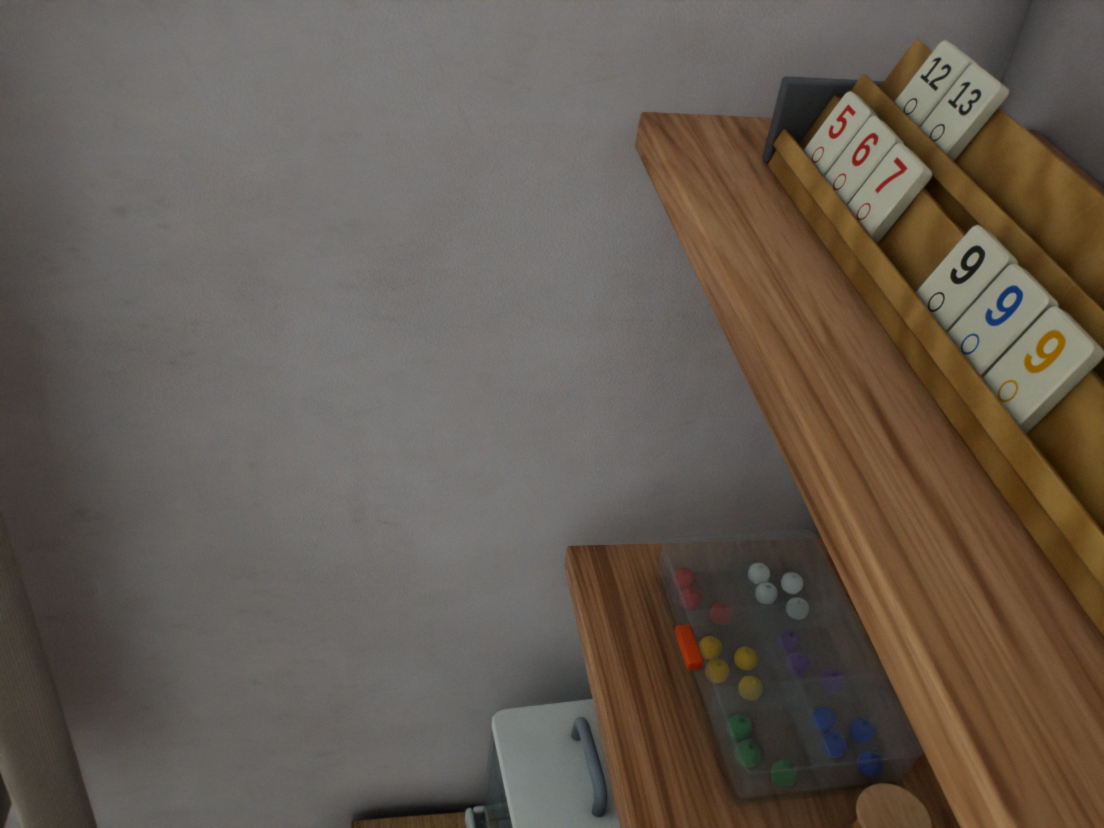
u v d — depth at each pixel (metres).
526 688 0.994
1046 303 0.373
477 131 0.643
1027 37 0.649
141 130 0.612
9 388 0.707
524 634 0.945
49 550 0.800
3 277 0.656
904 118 0.491
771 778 0.662
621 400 0.792
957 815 0.286
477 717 1.011
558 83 0.632
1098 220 0.396
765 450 0.847
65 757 0.747
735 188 0.527
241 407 0.744
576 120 0.648
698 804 0.642
